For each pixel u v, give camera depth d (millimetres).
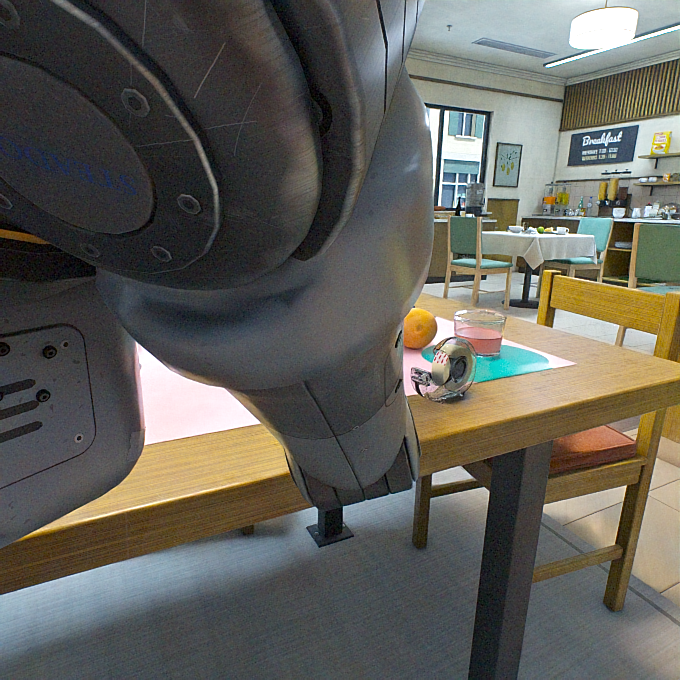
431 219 137
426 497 1380
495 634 794
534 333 915
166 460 439
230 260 97
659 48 5815
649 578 1333
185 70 65
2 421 160
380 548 1422
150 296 130
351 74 71
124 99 67
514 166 7251
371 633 1138
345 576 1313
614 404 625
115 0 59
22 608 1190
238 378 132
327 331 121
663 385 668
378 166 105
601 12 4043
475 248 4490
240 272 102
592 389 633
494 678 810
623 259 6647
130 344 203
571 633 1148
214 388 610
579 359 760
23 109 73
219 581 1287
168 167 75
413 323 765
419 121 120
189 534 394
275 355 122
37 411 169
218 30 62
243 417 528
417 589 1272
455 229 4650
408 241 122
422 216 125
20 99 71
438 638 1129
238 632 1135
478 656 841
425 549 1421
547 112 7294
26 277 124
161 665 1050
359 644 1109
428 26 5250
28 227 99
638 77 6355
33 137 77
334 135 79
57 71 66
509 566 749
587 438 1087
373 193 104
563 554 1411
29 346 163
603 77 6771
